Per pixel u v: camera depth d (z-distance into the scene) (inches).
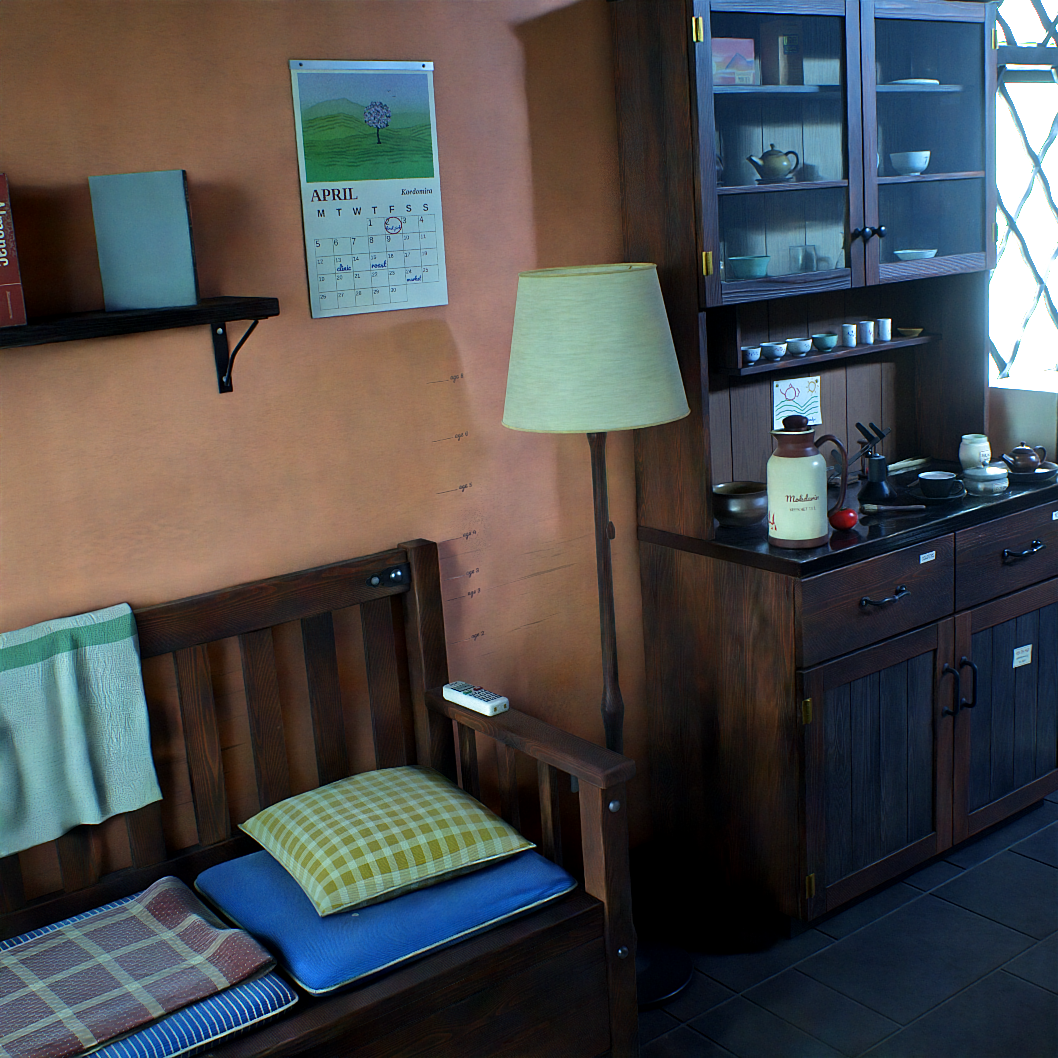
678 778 124.03
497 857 93.53
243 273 96.89
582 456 117.67
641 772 127.40
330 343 101.81
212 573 98.87
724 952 116.05
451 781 101.22
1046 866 126.17
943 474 123.86
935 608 117.98
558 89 110.60
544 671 118.67
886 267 122.02
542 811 99.13
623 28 110.93
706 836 122.41
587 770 91.65
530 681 117.91
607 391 95.81
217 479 98.04
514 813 102.88
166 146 92.20
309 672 102.62
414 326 105.89
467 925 88.87
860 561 111.19
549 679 119.13
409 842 91.58
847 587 110.56
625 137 113.29
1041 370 164.54
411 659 108.69
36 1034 76.77
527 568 115.91
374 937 86.73
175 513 96.52
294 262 99.11
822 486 109.81
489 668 115.07
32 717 89.59
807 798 111.50
